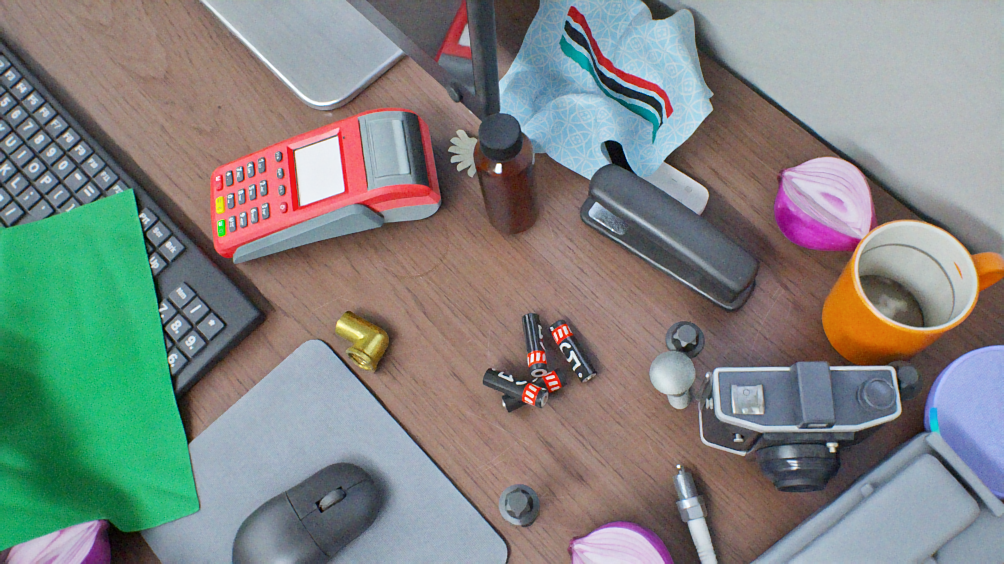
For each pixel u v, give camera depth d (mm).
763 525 622
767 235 704
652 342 679
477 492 647
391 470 655
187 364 688
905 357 622
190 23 832
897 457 568
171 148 782
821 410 549
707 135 742
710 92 756
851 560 528
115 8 847
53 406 675
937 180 676
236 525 649
